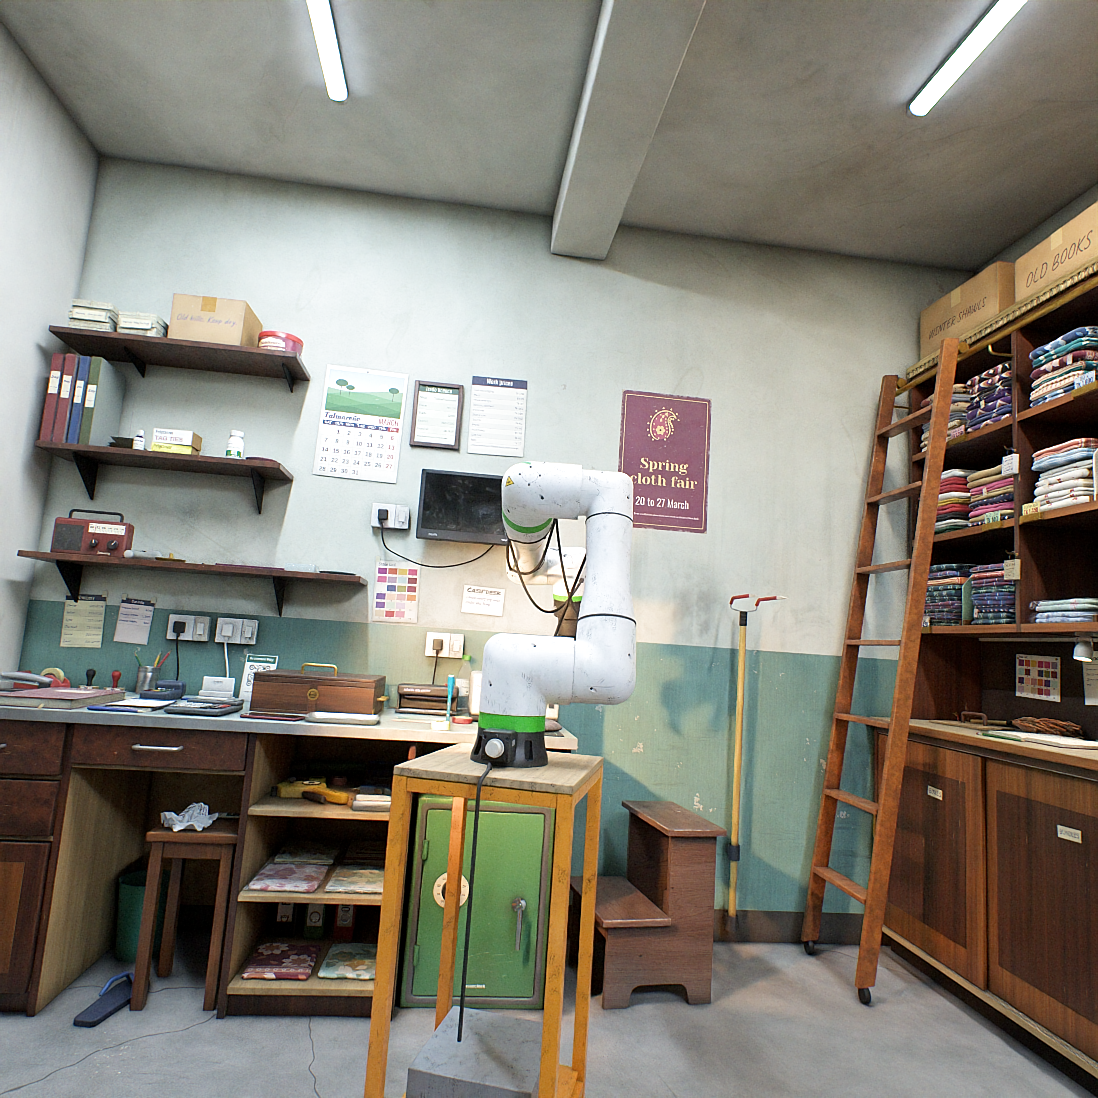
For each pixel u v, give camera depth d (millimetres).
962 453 2796
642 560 2811
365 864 2283
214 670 2579
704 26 2007
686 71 2166
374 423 2749
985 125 2298
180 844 1995
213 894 2478
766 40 2038
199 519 2636
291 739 2466
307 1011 1962
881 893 2291
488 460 2788
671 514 2846
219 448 2675
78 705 1998
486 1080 1301
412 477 2746
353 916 2290
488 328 2852
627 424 2870
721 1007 2168
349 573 2525
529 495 1612
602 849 2661
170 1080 1647
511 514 1678
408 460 2752
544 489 1609
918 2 1891
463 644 2692
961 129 2321
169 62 2268
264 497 2673
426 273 2850
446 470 2764
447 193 2838
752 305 2997
